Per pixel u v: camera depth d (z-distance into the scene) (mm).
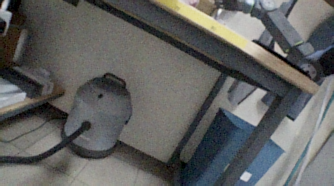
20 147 795
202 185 937
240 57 456
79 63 1185
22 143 822
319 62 486
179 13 405
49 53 1175
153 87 1208
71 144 899
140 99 1229
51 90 1050
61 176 781
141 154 1279
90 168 919
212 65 1106
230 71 1010
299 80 430
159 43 1142
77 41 1152
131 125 1275
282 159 1306
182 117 1250
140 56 1164
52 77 1213
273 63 423
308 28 1086
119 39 1143
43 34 1146
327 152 1168
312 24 1079
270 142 1012
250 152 512
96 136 908
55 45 1161
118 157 1121
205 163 963
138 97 1227
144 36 1134
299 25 1084
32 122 990
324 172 1118
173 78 1190
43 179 718
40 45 1164
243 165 523
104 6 1044
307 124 1236
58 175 777
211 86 1194
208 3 865
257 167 895
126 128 1281
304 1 1049
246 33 1110
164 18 440
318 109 1208
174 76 1187
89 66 1188
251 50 418
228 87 1192
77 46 1159
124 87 990
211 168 909
